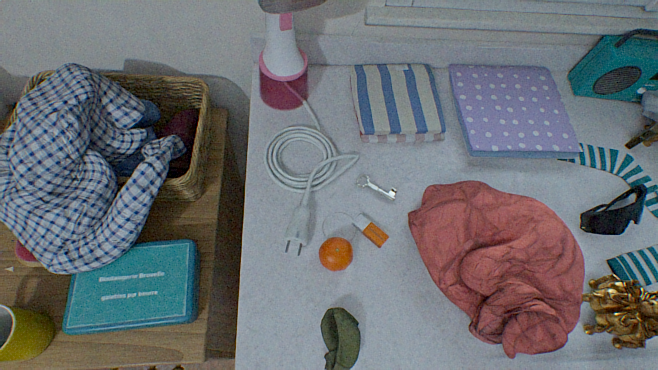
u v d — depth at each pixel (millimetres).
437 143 647
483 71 694
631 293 485
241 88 792
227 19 631
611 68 657
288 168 596
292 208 563
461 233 485
